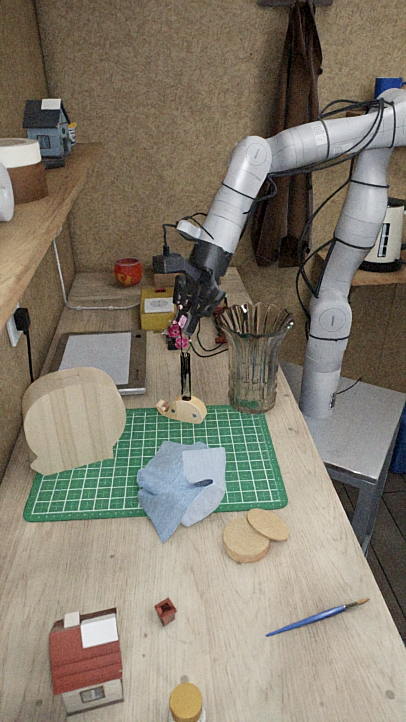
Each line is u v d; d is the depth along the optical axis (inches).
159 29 56.19
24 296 43.23
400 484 82.11
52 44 55.90
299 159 34.74
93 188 64.42
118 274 63.77
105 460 36.18
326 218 69.70
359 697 22.55
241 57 58.44
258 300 75.31
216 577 27.92
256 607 26.35
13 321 38.43
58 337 53.14
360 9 57.16
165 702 22.41
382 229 61.88
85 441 34.71
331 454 44.76
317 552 29.33
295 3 53.58
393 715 21.92
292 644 24.65
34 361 45.33
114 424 35.00
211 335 53.35
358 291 76.25
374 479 42.16
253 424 39.76
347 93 61.62
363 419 49.21
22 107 46.14
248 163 33.24
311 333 44.85
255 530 29.26
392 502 78.71
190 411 39.30
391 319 79.50
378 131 34.75
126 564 28.68
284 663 23.86
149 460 36.16
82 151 43.63
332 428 48.00
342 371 83.90
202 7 55.53
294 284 74.52
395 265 63.87
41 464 34.16
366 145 32.97
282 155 34.86
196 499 30.74
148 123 61.10
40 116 38.66
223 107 61.02
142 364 46.50
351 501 79.00
